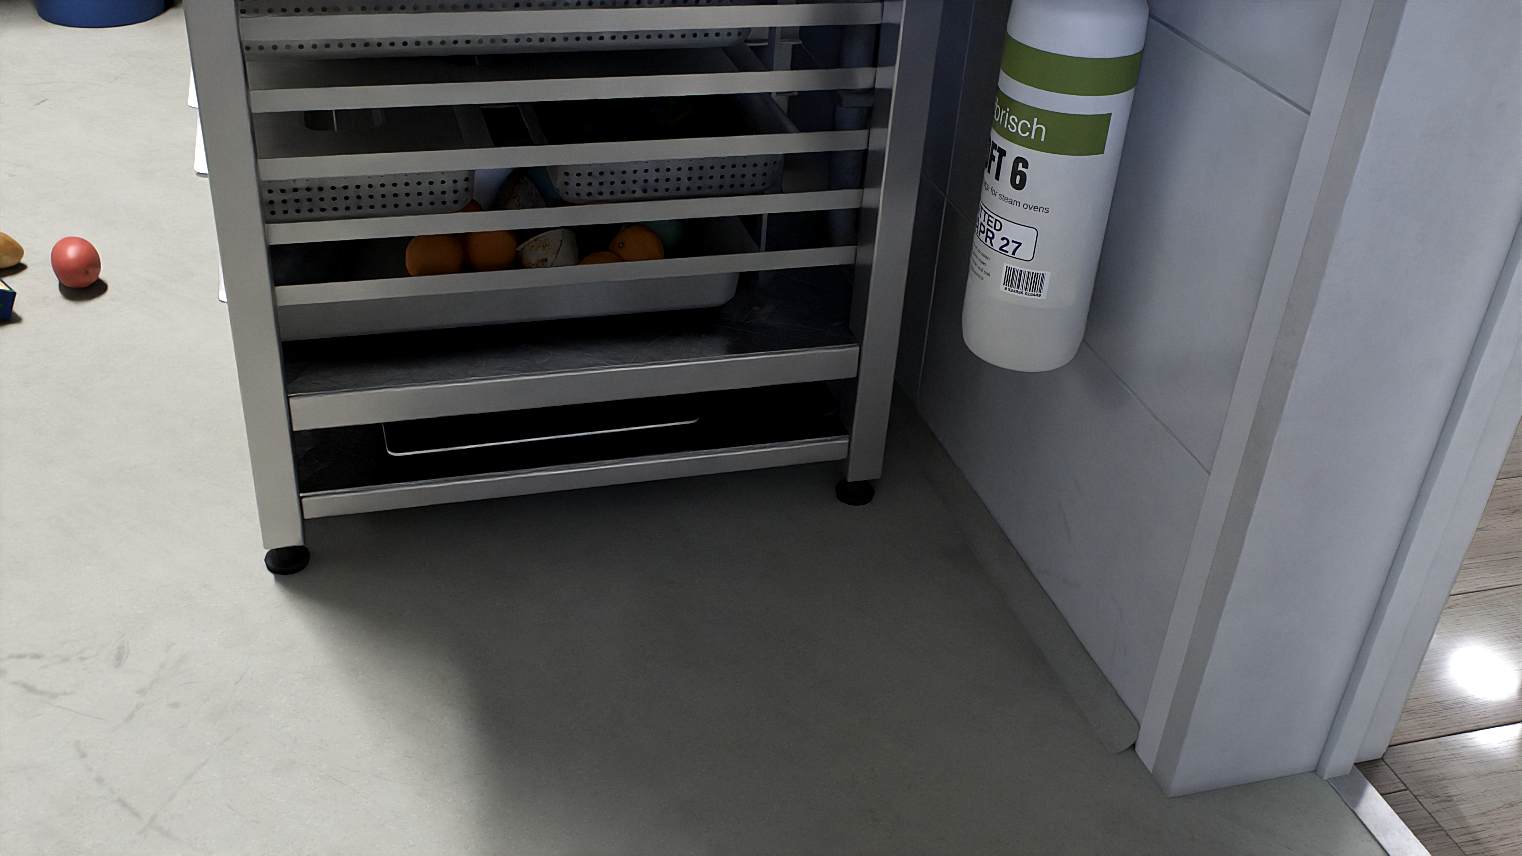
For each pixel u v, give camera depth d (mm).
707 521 1591
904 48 1348
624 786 1260
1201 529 1193
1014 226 1204
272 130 1388
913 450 1733
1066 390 1396
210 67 1185
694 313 1556
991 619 1480
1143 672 1311
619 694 1355
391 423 1510
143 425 1679
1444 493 1152
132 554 1482
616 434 1556
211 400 1733
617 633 1427
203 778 1238
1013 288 1230
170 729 1283
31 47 2702
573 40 1337
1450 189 1001
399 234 1361
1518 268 1043
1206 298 1157
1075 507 1403
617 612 1453
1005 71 1166
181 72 2641
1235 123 1098
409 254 1510
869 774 1289
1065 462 1413
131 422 1683
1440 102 959
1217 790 1299
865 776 1287
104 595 1427
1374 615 1226
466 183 1381
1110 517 1340
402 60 1399
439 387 1408
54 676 1329
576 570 1505
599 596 1472
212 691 1325
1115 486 1325
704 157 1406
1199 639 1210
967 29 1526
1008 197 1197
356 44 1284
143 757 1253
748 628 1445
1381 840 1258
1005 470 1545
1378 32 937
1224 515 1159
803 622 1458
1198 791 1293
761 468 1683
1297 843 1252
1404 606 1215
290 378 1396
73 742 1263
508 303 1458
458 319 1454
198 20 1164
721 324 1539
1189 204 1167
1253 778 1306
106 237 2072
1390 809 1289
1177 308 1199
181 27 2847
